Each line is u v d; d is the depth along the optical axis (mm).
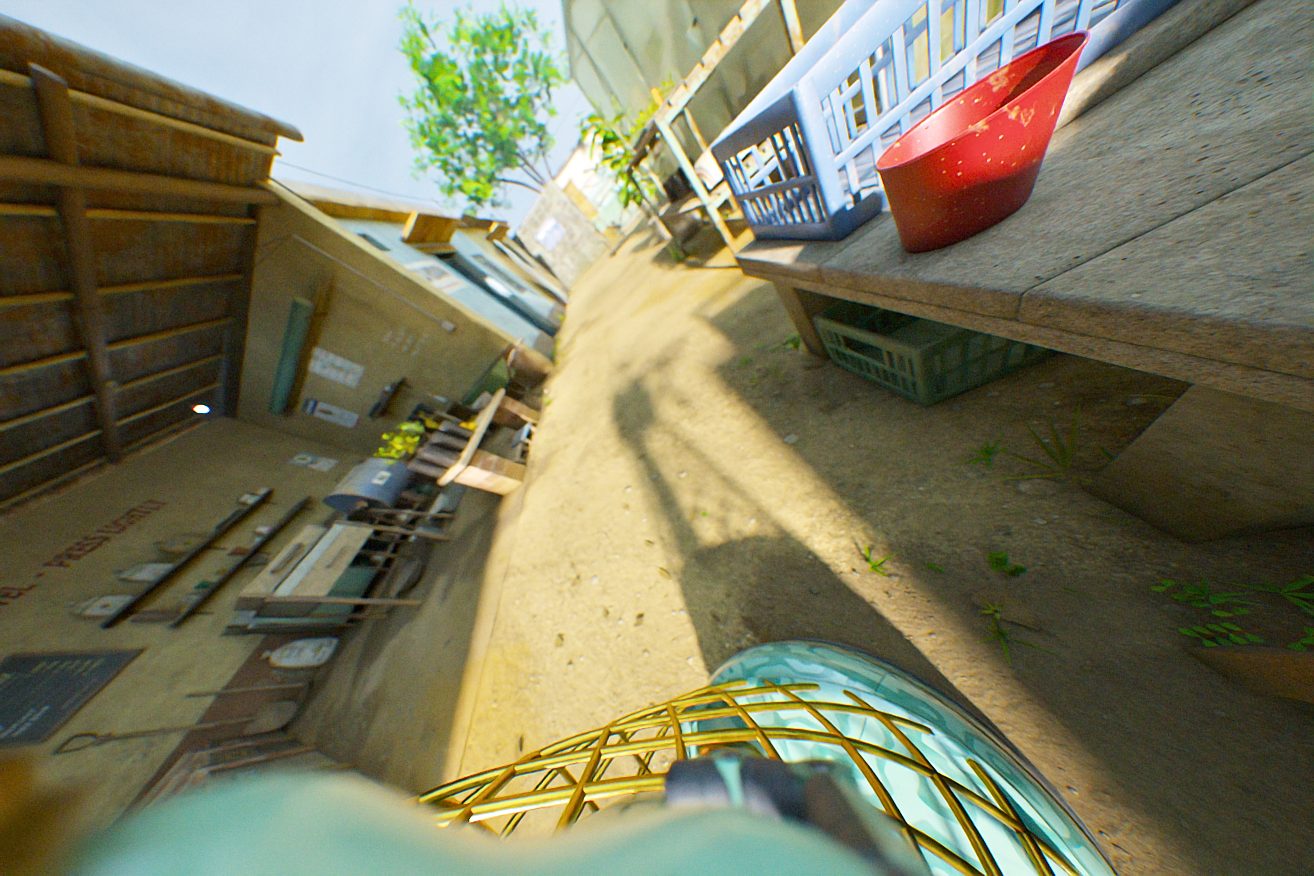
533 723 825
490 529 1938
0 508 2369
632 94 2646
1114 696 322
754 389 990
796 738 237
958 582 444
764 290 1315
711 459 941
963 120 269
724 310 1467
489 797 184
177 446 3393
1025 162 241
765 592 614
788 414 835
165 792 1422
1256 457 227
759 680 395
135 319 2169
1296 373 154
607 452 1448
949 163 244
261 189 2126
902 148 287
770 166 549
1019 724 348
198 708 2465
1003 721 356
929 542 490
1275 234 164
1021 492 453
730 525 760
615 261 5921
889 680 355
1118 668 328
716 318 1477
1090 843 249
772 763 69
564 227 8203
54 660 2194
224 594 2938
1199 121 250
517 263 6836
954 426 556
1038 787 273
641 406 1488
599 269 7225
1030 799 255
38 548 2444
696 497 893
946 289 288
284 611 1900
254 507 3468
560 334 5178
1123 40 302
